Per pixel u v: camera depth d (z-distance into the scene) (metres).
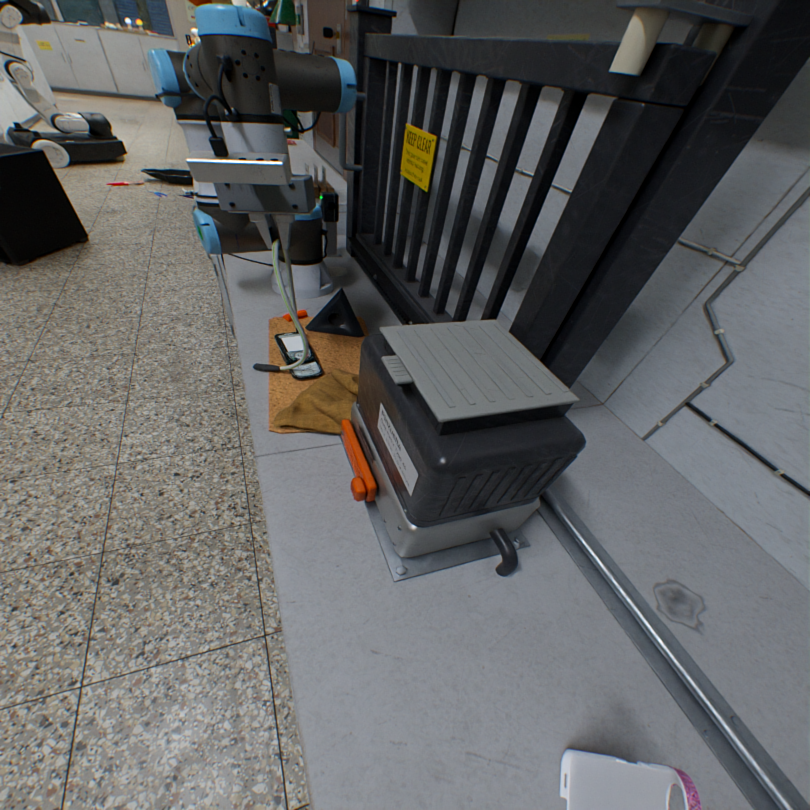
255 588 0.878
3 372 1.300
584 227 0.358
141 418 1.216
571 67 0.333
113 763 0.648
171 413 1.246
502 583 0.432
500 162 0.459
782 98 0.401
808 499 0.450
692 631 0.416
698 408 0.544
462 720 0.337
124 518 0.967
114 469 1.068
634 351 0.619
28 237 1.827
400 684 0.352
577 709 0.353
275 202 0.471
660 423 0.594
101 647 0.765
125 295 1.746
